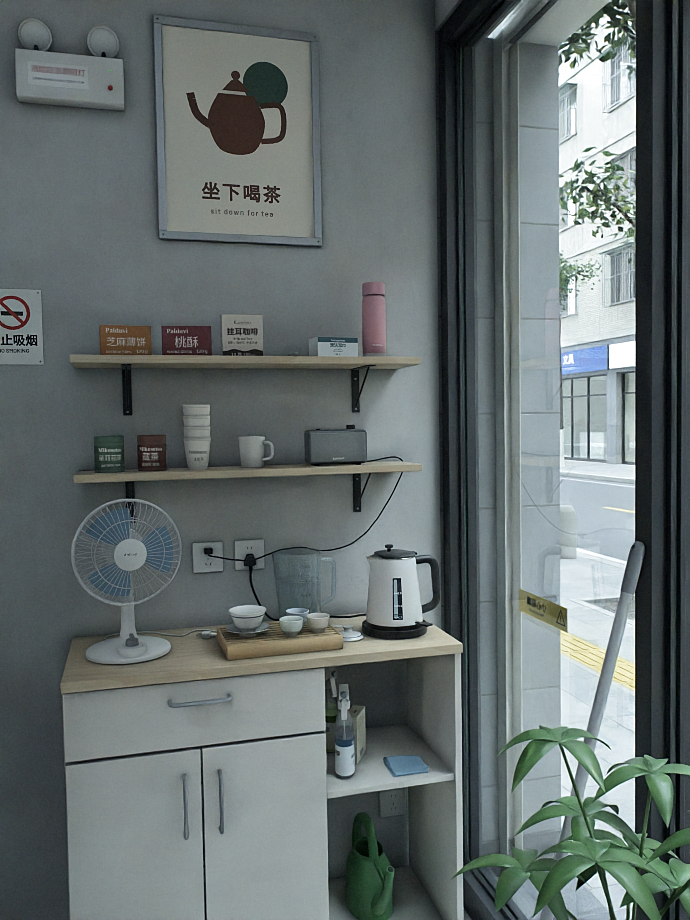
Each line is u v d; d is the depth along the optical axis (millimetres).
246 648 1916
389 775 2051
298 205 2253
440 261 2384
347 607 2350
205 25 2154
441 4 2296
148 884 1844
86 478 1945
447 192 2327
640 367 1470
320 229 2264
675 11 1407
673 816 1478
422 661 2259
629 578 1463
